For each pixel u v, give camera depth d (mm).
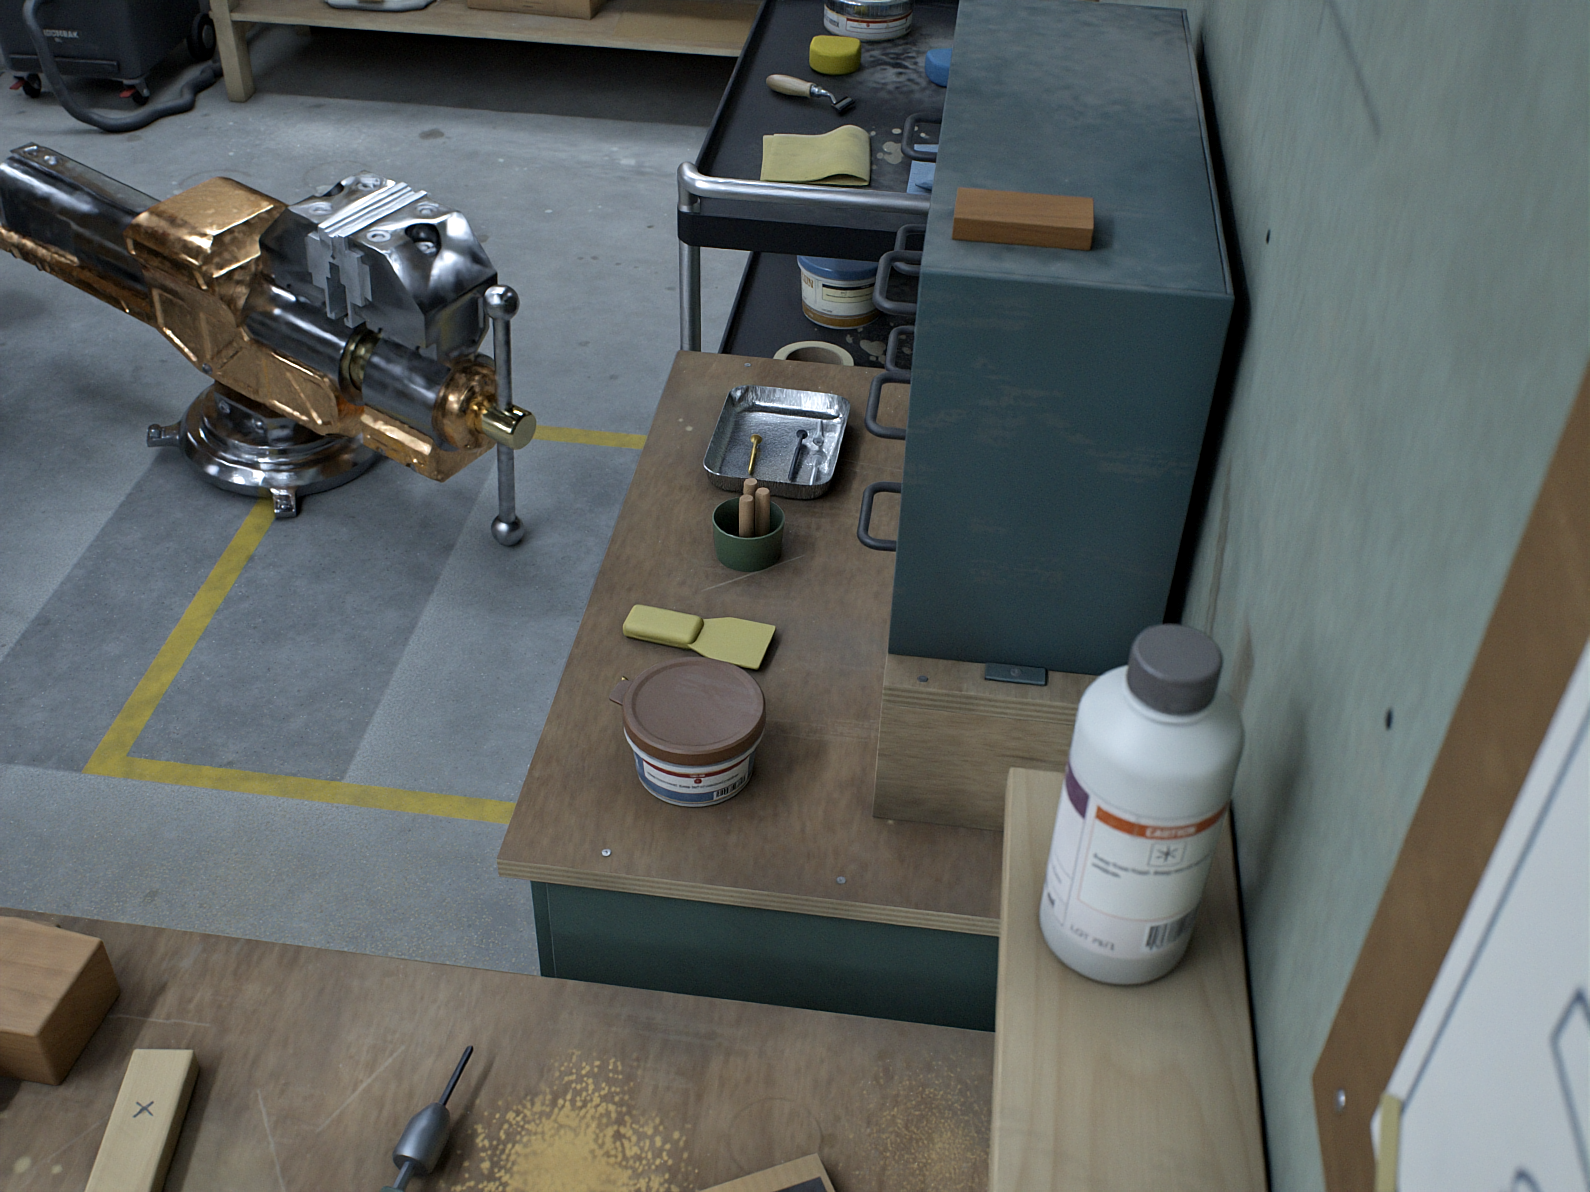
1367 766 588
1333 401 699
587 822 1135
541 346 3267
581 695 1235
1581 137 441
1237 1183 656
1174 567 1016
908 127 1224
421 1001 1076
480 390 2574
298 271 2555
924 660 1087
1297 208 817
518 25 3991
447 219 2509
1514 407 473
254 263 2687
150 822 2260
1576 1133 343
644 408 3102
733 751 1114
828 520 1414
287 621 2597
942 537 1025
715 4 4139
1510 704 411
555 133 4055
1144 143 1053
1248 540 857
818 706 1233
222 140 3974
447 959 2094
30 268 3458
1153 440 961
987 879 1106
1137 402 946
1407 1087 457
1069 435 966
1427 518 547
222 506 2827
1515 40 505
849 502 1435
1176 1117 679
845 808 1153
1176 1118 679
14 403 3057
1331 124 757
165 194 3742
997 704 1066
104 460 2923
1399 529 579
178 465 2917
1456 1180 411
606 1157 992
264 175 3830
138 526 2776
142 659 2518
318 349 2648
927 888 1098
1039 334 927
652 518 1409
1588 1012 344
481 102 4190
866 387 1582
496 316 2449
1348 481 659
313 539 2762
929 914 1085
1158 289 903
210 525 2784
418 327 2467
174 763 2348
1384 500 603
